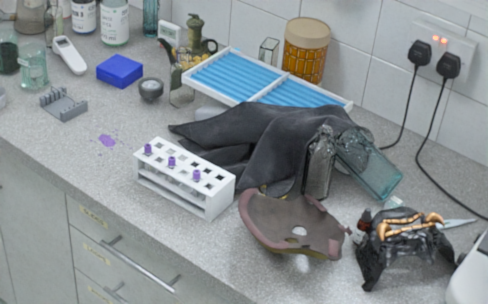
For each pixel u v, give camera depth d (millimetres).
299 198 1346
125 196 1349
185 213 1323
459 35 1391
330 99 1481
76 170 1400
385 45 1526
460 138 1512
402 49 1503
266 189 1380
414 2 1429
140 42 1817
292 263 1239
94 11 1806
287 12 1655
